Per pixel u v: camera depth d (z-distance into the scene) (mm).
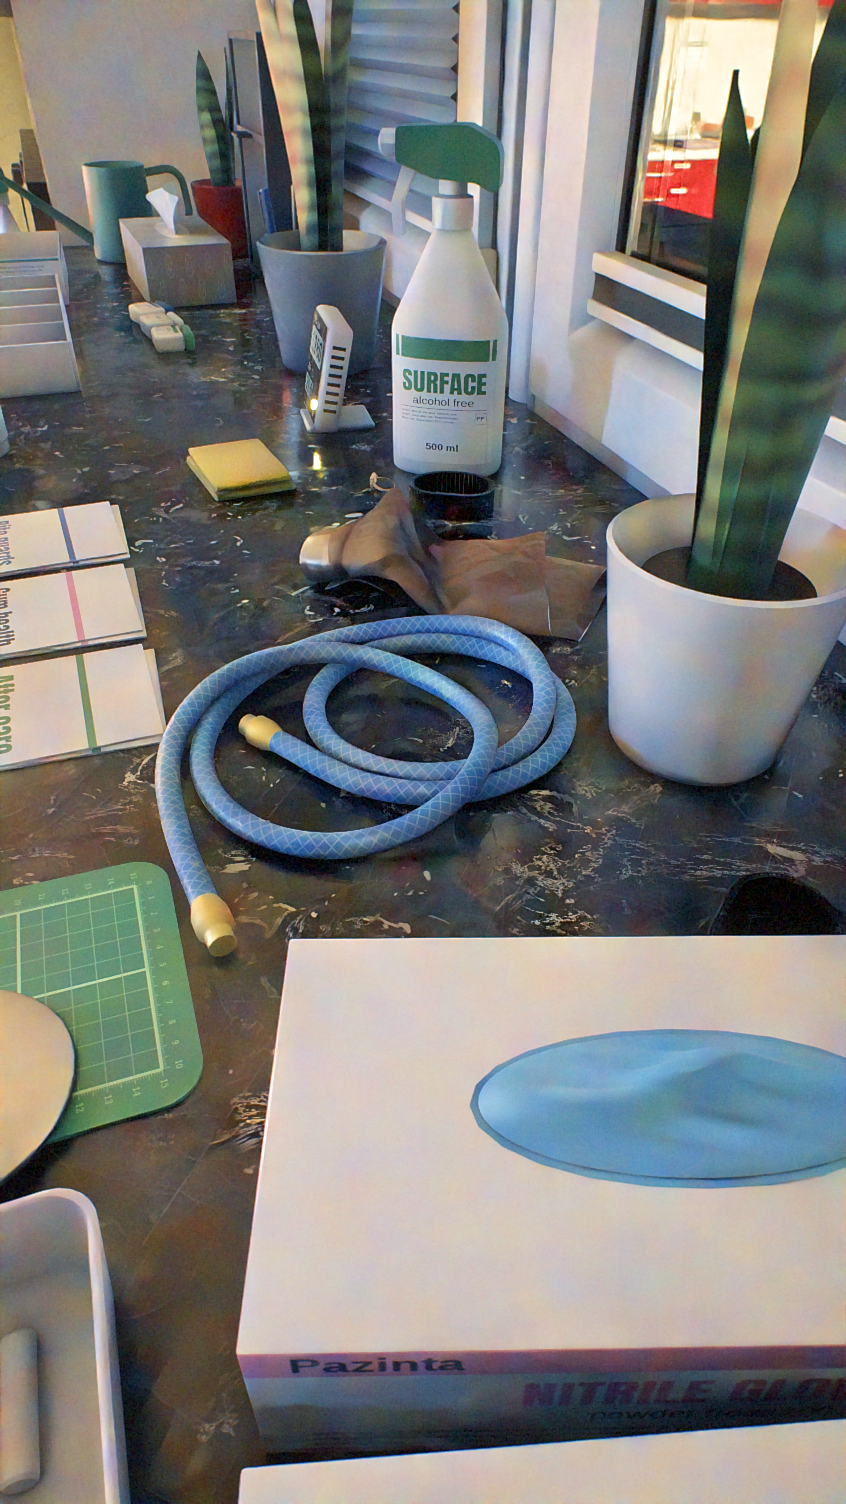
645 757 490
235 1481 254
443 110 1007
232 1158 326
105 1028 365
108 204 1461
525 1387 232
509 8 839
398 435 807
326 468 829
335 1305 225
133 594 641
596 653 590
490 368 757
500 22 849
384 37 1098
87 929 404
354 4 1184
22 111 3671
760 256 361
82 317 1236
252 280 1422
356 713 537
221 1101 343
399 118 1129
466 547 679
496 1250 235
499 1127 259
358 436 894
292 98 905
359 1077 273
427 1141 258
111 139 1554
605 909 420
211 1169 323
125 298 1322
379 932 408
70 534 711
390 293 1301
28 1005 363
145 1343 280
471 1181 249
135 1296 291
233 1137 332
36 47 1455
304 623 616
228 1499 251
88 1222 264
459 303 732
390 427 915
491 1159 254
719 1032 286
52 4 1432
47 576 657
